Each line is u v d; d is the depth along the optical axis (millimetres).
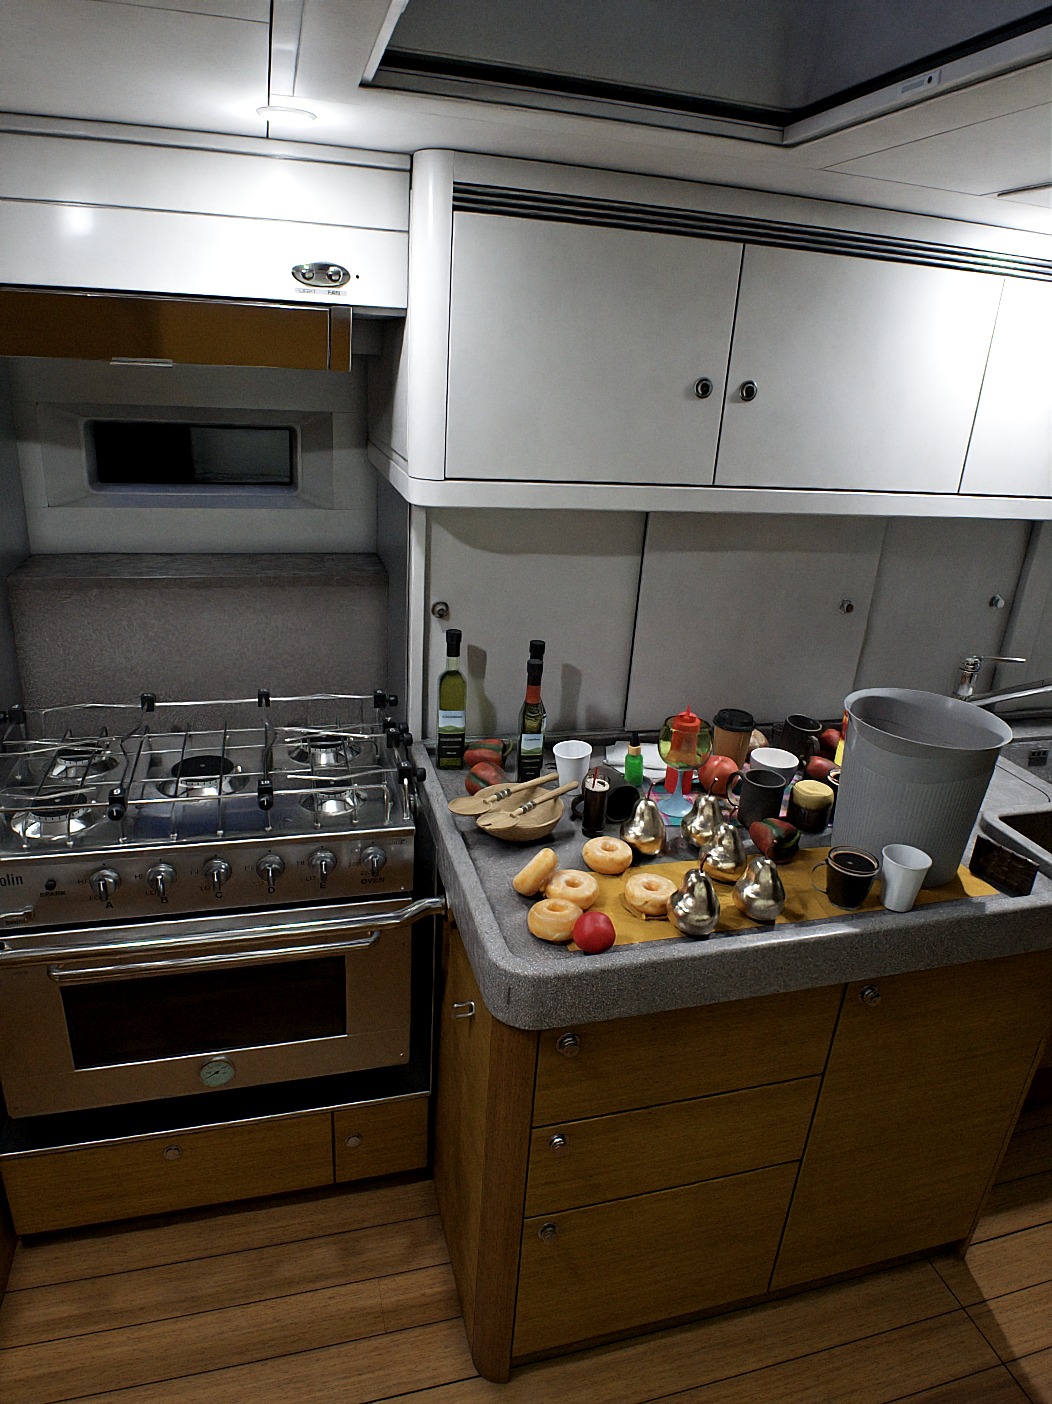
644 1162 1454
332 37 882
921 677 2288
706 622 2029
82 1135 1681
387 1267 1782
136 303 1410
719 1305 1746
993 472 1865
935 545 2149
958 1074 1603
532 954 1317
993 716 1577
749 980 1340
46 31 912
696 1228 1560
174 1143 1726
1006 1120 1705
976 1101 1652
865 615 2142
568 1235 1472
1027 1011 1590
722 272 1557
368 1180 1969
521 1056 1298
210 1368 1573
